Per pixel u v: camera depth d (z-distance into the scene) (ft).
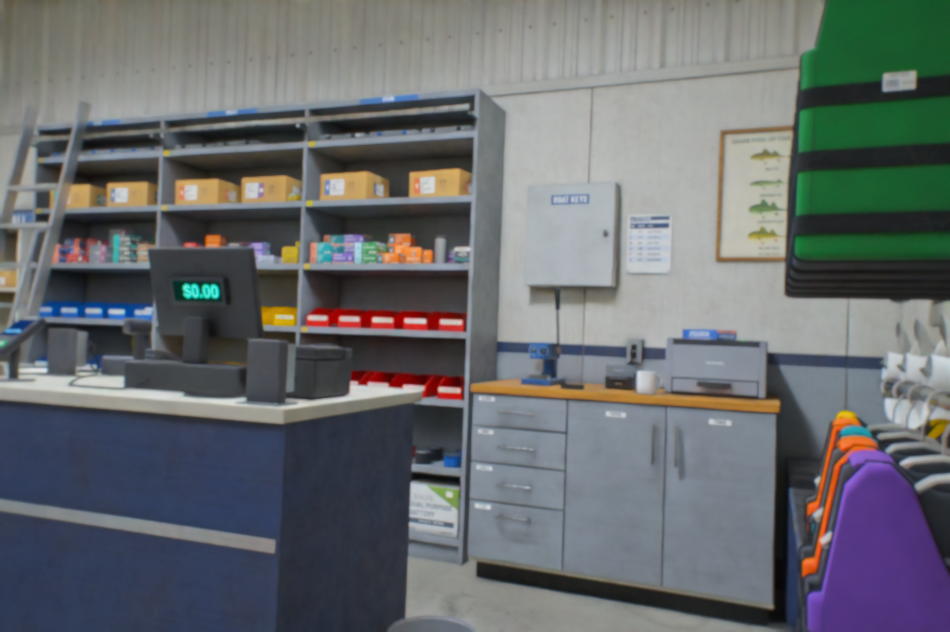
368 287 14.361
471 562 12.304
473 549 11.366
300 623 5.906
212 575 5.832
